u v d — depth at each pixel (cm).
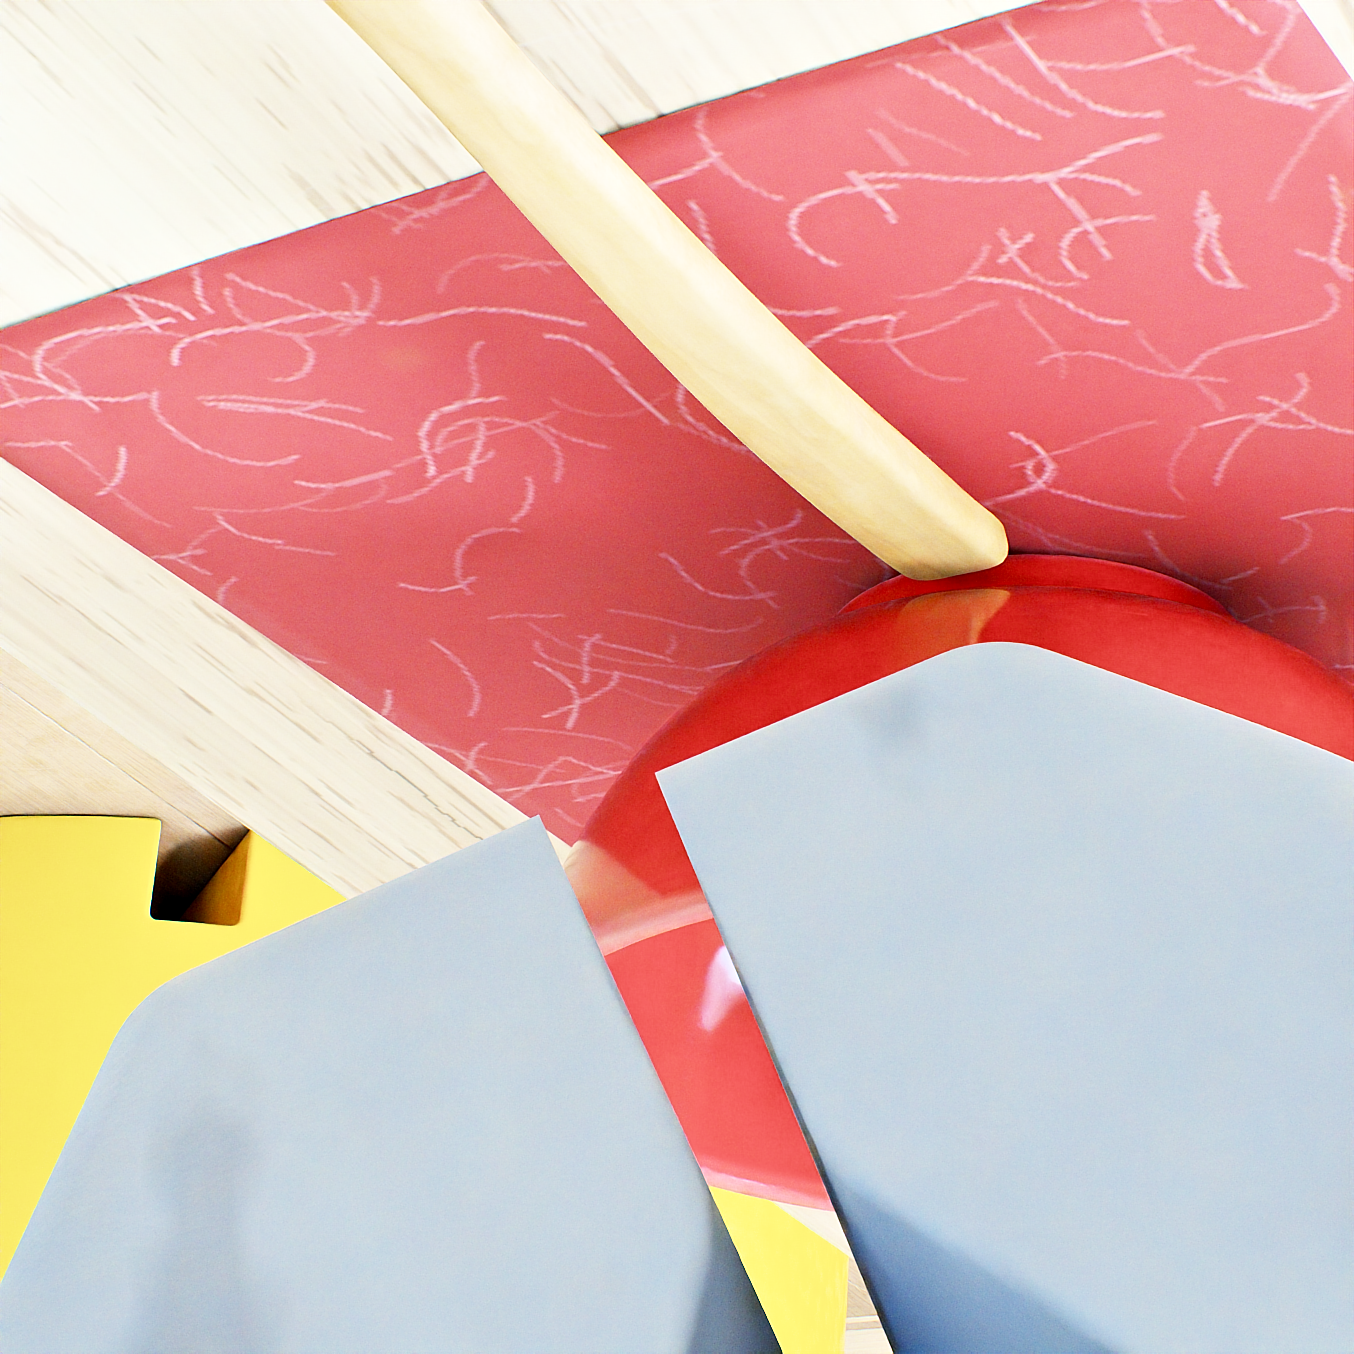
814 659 36.4
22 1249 10.6
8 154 33.2
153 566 40.6
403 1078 10.5
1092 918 10.0
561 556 39.7
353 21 28.6
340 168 33.1
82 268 34.9
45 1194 10.8
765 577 39.8
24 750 225.9
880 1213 9.3
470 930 11.1
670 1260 9.3
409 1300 9.6
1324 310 34.1
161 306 35.4
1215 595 39.5
